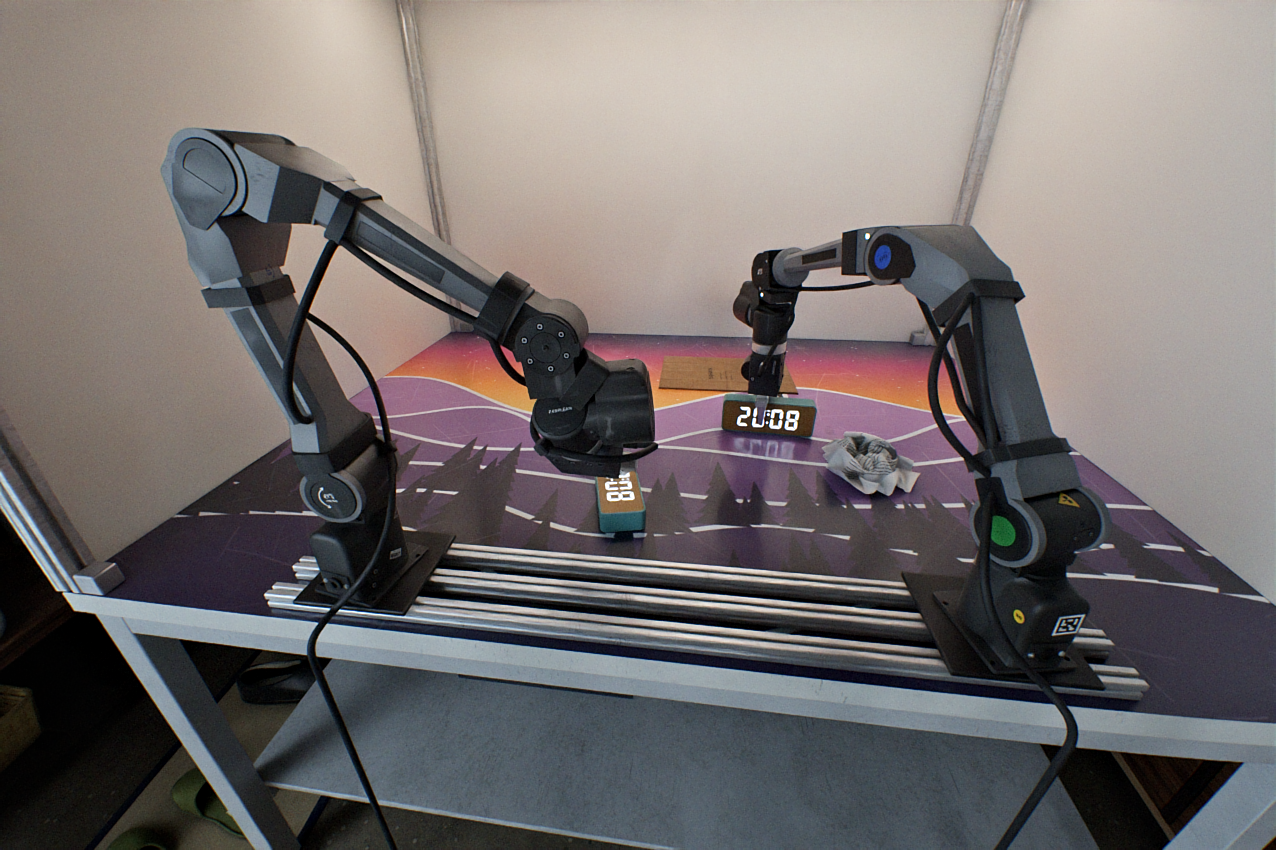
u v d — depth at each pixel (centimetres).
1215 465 61.0
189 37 70.0
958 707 46.3
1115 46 78.5
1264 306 56.1
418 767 85.5
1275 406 54.6
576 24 116.0
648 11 113.0
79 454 60.0
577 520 69.2
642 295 142.0
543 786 82.5
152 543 66.3
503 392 109.9
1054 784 81.0
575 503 72.8
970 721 48.3
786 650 47.8
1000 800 79.2
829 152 120.2
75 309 58.8
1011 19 102.3
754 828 76.7
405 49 120.6
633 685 52.9
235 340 80.1
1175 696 44.7
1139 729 44.4
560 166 130.1
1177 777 86.1
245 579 60.1
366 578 49.4
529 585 55.7
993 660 45.2
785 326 80.2
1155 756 90.6
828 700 48.3
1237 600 54.4
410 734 90.6
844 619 50.8
